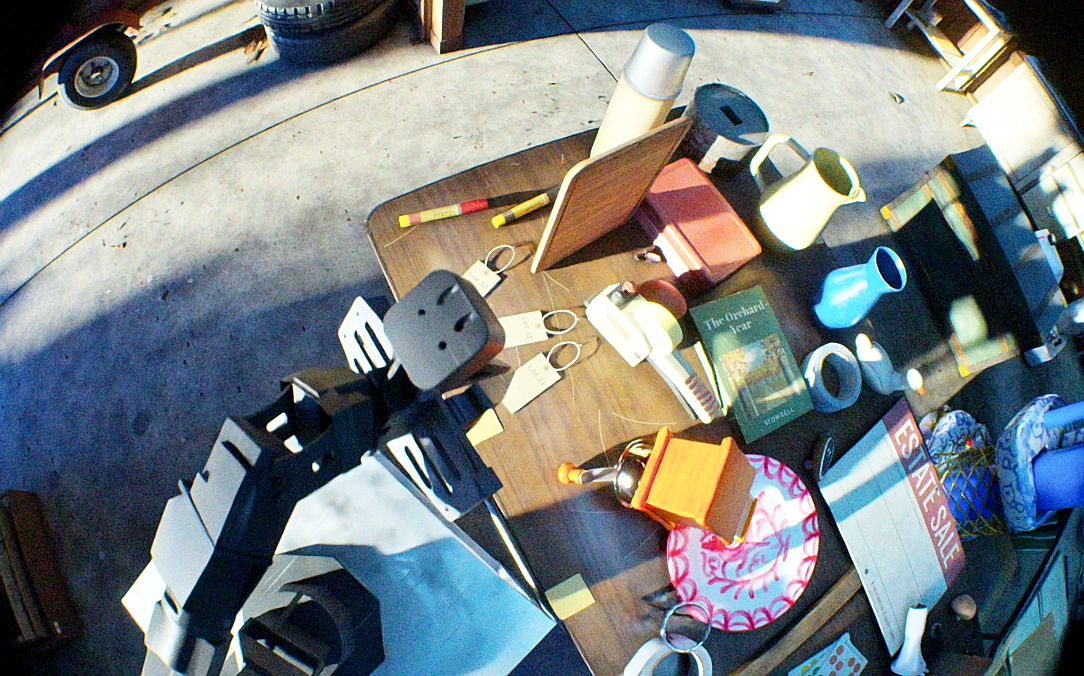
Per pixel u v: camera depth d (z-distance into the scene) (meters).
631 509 0.738
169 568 0.230
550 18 1.924
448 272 0.252
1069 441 0.943
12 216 1.357
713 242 0.786
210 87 1.626
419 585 0.669
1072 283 2.121
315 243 1.534
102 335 1.347
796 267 0.885
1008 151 2.099
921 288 1.890
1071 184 1.721
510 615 0.677
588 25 1.944
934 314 1.870
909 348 1.794
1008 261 1.387
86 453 1.251
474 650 0.657
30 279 1.329
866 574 0.742
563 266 0.812
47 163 1.439
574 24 1.933
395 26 1.805
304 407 0.273
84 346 1.326
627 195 0.717
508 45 1.849
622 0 2.034
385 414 0.288
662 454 0.655
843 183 0.731
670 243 0.799
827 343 0.857
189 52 1.660
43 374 1.269
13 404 1.215
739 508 0.631
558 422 0.753
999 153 2.172
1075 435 0.926
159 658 0.219
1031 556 1.694
